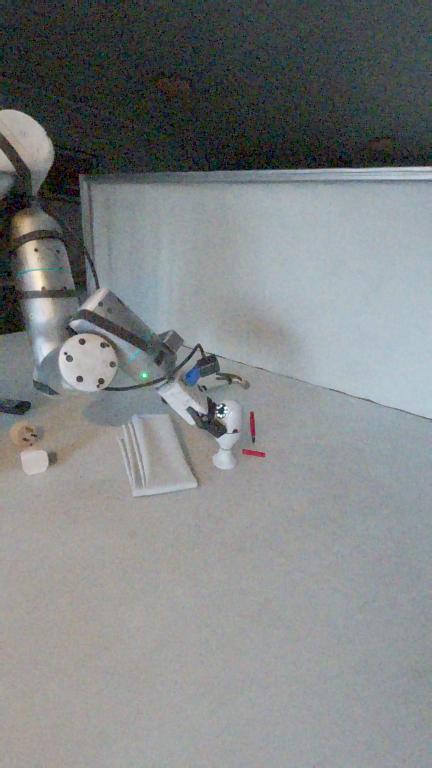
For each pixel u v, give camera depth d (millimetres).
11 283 3154
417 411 1182
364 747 395
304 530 681
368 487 815
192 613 519
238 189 1321
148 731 394
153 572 575
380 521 718
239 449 920
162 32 2328
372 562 625
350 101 3227
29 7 2167
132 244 1703
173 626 500
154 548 618
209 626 503
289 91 3113
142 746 382
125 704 415
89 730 391
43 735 385
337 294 1221
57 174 3777
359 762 383
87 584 548
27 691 419
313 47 2364
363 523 710
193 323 1627
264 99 3343
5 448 850
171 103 3651
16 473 771
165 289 1670
